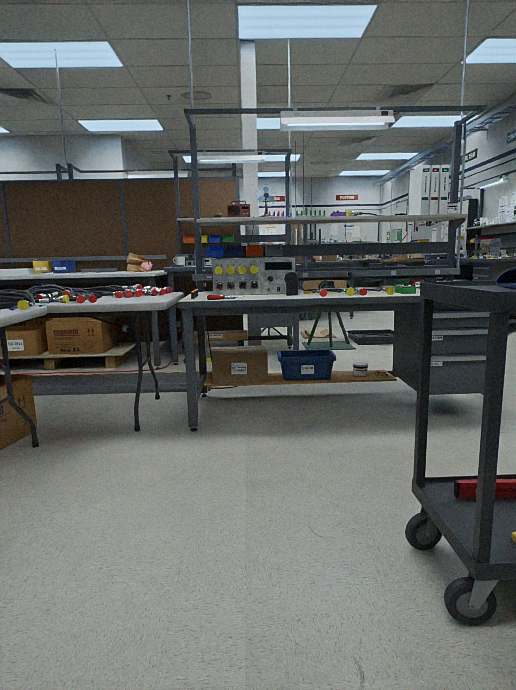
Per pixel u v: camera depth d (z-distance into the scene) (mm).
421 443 1454
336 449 2273
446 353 2520
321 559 1445
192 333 2447
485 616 1158
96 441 2444
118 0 3684
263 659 1088
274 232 12060
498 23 4187
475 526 1092
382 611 1227
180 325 4883
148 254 4787
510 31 4342
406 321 2767
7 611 1257
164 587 1336
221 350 2999
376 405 2935
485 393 1028
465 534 1228
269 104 6232
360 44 4538
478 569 1085
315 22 4080
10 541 1575
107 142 7515
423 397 1426
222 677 1043
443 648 1107
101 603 1279
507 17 4075
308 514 1701
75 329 4076
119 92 5671
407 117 6925
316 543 1526
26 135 7452
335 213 2955
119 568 1424
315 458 2176
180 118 6754
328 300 2409
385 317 7209
